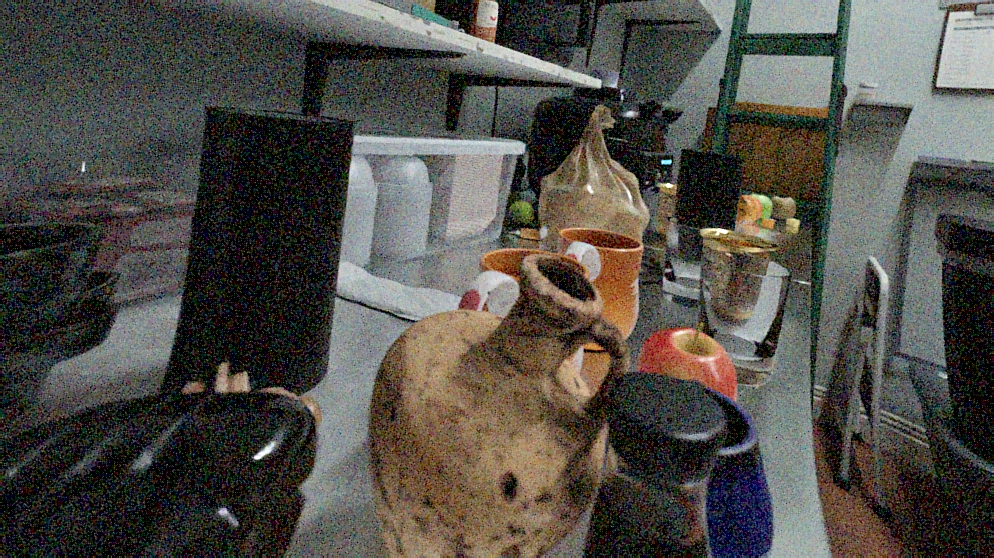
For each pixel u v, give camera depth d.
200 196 0.339
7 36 0.620
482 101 1.414
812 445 0.394
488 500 0.199
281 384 0.345
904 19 2.039
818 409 2.107
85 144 0.667
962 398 1.460
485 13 0.864
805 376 0.505
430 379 0.225
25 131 0.634
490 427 0.213
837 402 2.003
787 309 0.709
